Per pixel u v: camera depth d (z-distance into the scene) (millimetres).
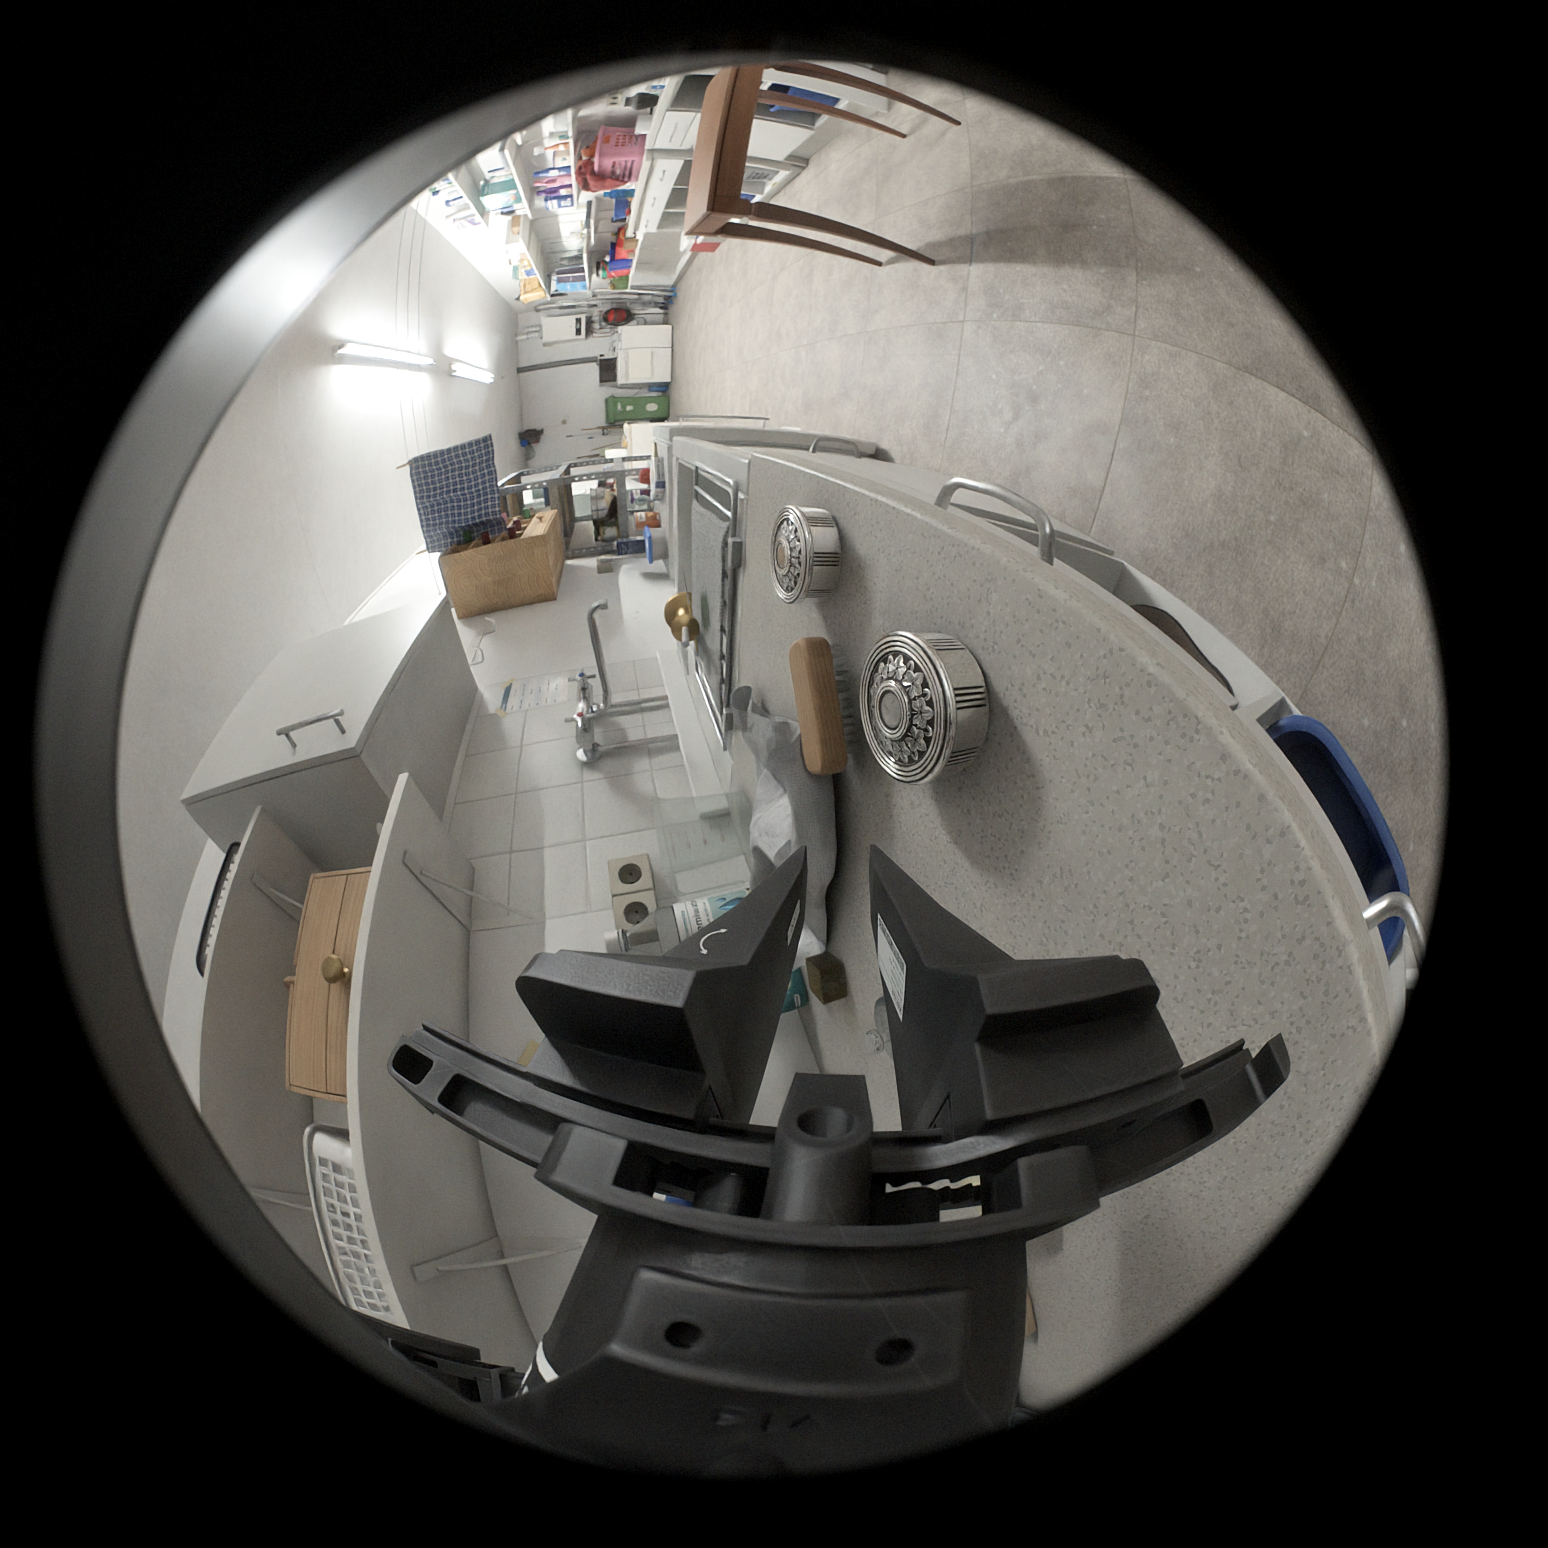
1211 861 73
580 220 1417
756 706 469
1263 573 302
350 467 1258
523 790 824
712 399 3228
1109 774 112
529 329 3820
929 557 183
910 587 203
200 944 247
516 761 880
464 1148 328
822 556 259
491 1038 484
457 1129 338
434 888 508
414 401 1732
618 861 676
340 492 1232
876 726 214
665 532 1467
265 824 420
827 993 425
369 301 719
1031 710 144
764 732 427
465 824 750
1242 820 62
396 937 384
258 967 320
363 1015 274
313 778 470
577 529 2254
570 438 5645
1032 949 152
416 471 1055
